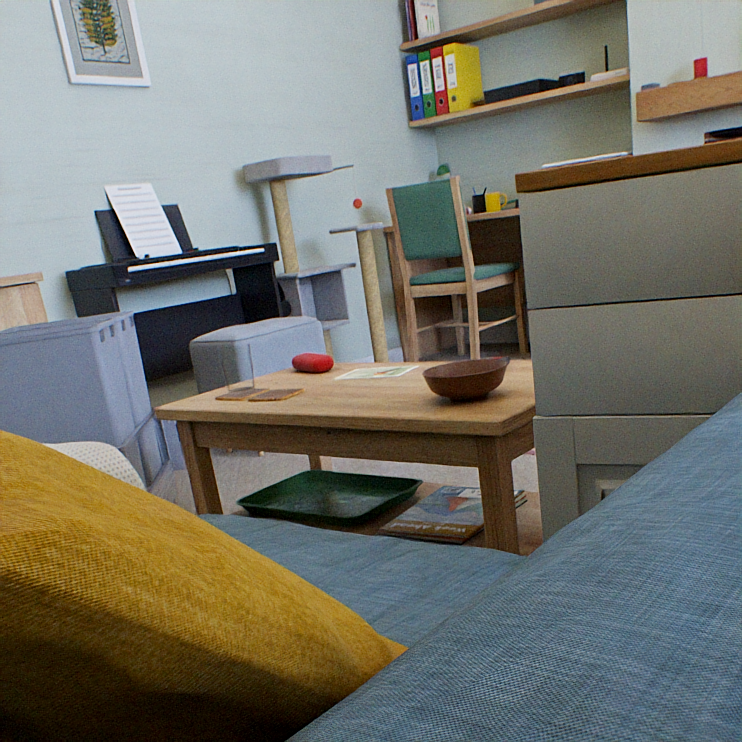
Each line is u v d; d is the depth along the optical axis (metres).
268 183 3.946
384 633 0.727
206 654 0.277
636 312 0.930
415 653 0.294
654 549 0.326
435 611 0.752
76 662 0.252
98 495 0.310
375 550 0.931
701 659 0.252
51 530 0.237
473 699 0.252
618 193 0.897
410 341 4.471
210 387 3.147
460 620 0.307
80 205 3.211
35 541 0.231
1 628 0.227
